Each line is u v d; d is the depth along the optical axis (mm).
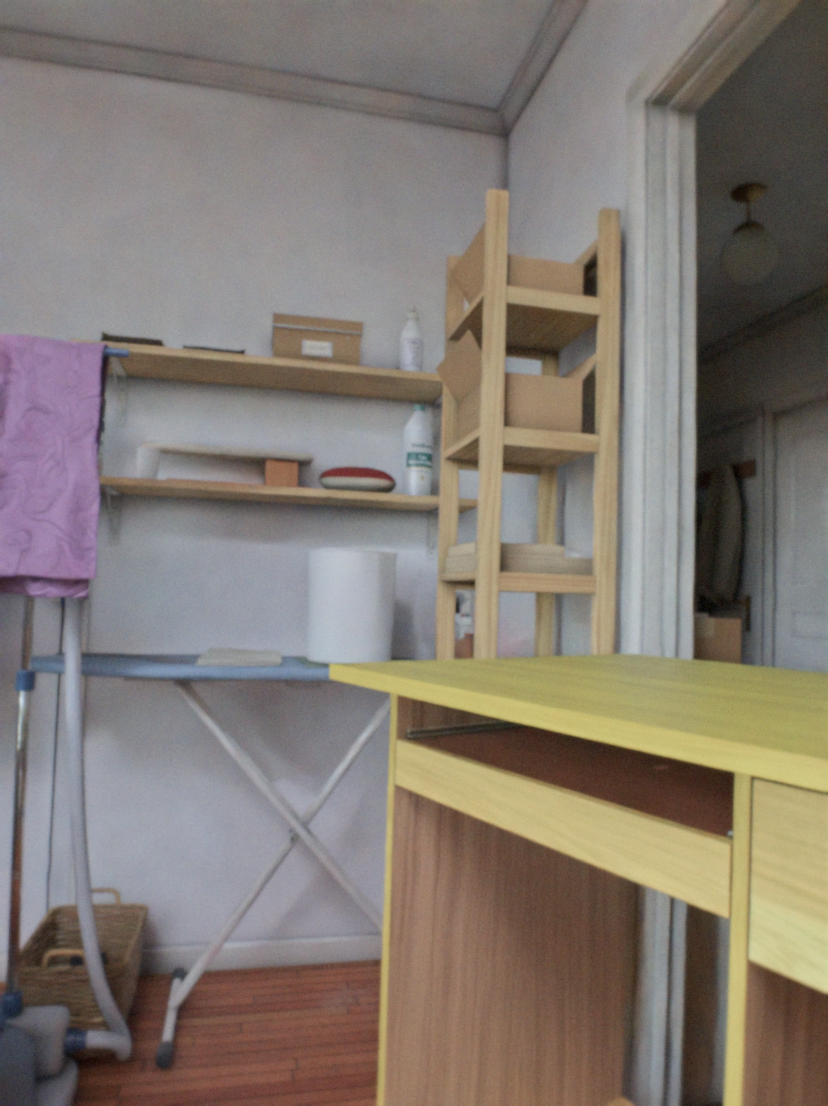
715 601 4138
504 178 2328
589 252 1565
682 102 1436
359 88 2181
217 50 2047
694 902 645
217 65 2093
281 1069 1596
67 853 1955
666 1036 1373
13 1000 1451
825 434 3482
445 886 1085
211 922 2029
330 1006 1857
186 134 2113
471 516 2251
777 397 3814
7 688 1942
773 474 3813
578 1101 1238
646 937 1373
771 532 3802
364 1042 1709
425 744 1010
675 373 1428
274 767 2087
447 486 1695
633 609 1423
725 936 1537
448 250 2275
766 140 2364
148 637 2028
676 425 1423
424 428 2080
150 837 2004
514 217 2245
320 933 2093
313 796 2107
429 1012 1062
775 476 3806
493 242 1429
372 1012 1837
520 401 1456
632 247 1481
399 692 874
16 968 1465
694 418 1447
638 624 1409
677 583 1421
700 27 1271
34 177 2015
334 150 2209
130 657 1818
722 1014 1528
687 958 1516
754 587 3934
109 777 1988
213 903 2032
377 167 2237
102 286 2043
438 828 1080
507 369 2251
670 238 1440
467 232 2291
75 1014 1583
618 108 1595
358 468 2017
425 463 2078
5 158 2000
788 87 2107
